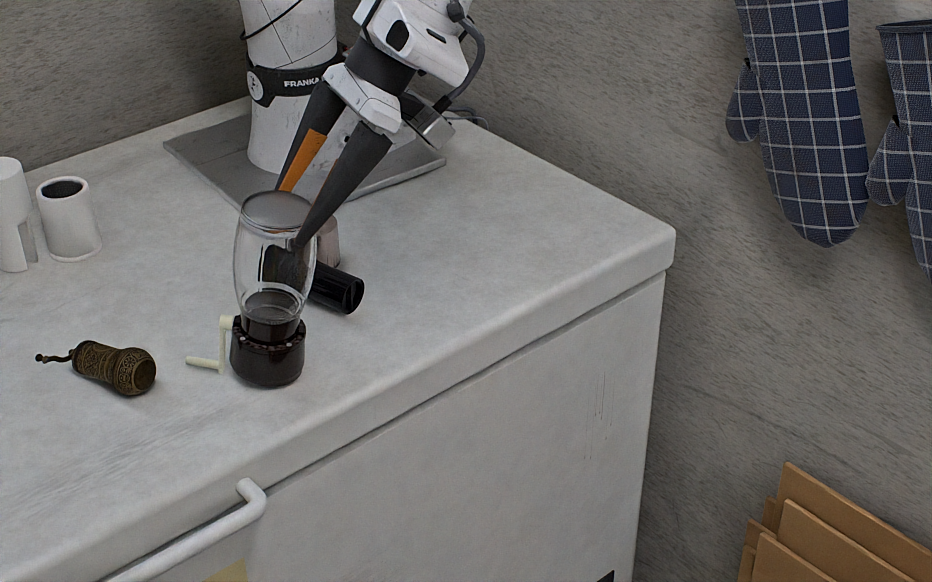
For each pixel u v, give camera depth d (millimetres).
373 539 1347
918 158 1174
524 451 1471
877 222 1297
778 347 1481
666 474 1753
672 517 1783
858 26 1220
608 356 1500
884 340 1352
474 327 1308
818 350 1433
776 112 1283
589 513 1648
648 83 1474
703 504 1715
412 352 1273
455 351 1288
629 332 1507
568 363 1448
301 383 1233
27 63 1631
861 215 1263
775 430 1543
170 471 1130
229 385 1231
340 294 1302
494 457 1433
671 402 1680
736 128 1333
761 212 1417
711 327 1559
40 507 1093
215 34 1804
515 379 1390
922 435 1364
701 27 1376
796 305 1432
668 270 1578
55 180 1407
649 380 1594
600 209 1504
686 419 1670
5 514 1086
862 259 1331
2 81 1620
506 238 1451
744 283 1483
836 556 1473
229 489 1152
